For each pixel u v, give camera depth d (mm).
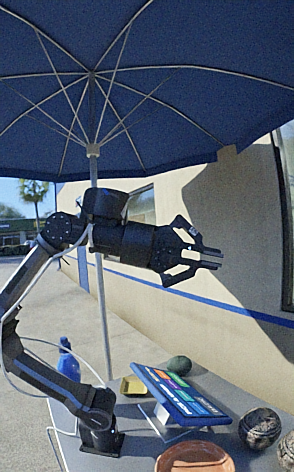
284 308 1273
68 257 7786
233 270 1650
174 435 407
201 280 1988
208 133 1512
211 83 1005
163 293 2566
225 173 1644
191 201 2039
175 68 978
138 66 1015
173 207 2293
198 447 357
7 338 412
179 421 347
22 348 428
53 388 377
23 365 386
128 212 3765
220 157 1667
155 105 1365
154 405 525
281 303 1294
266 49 593
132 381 649
